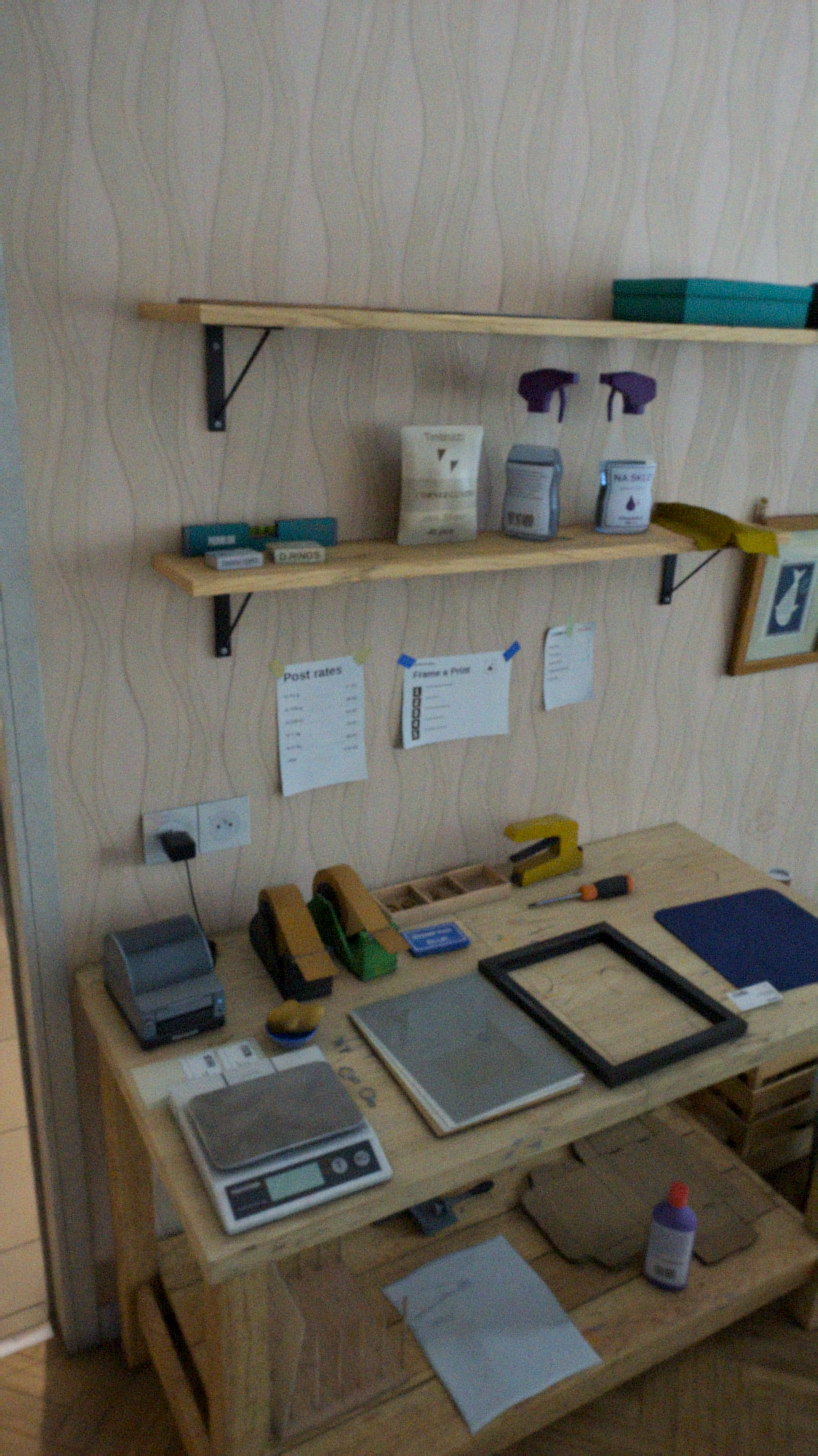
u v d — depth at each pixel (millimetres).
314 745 1709
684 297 1533
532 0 1491
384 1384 1605
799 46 1731
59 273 1312
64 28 1232
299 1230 1185
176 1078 1403
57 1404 1779
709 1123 2432
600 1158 2058
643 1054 1455
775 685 2214
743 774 2256
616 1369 1710
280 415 1508
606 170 1633
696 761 2171
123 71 1275
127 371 1388
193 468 1472
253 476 1518
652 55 1608
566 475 1782
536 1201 1951
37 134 1253
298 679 1659
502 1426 1575
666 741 2109
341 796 1771
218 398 1451
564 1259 1844
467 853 1949
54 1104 1680
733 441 1939
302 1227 1186
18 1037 1721
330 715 1707
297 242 1441
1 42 1207
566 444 1762
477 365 1634
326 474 1571
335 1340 1671
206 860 1685
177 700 1572
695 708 2119
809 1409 1822
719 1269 1840
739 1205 1960
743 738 2219
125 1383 1818
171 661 1548
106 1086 1645
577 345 1710
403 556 1523
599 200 1644
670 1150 2085
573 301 1680
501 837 1977
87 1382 1817
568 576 1854
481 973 1650
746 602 2055
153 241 1353
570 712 1959
